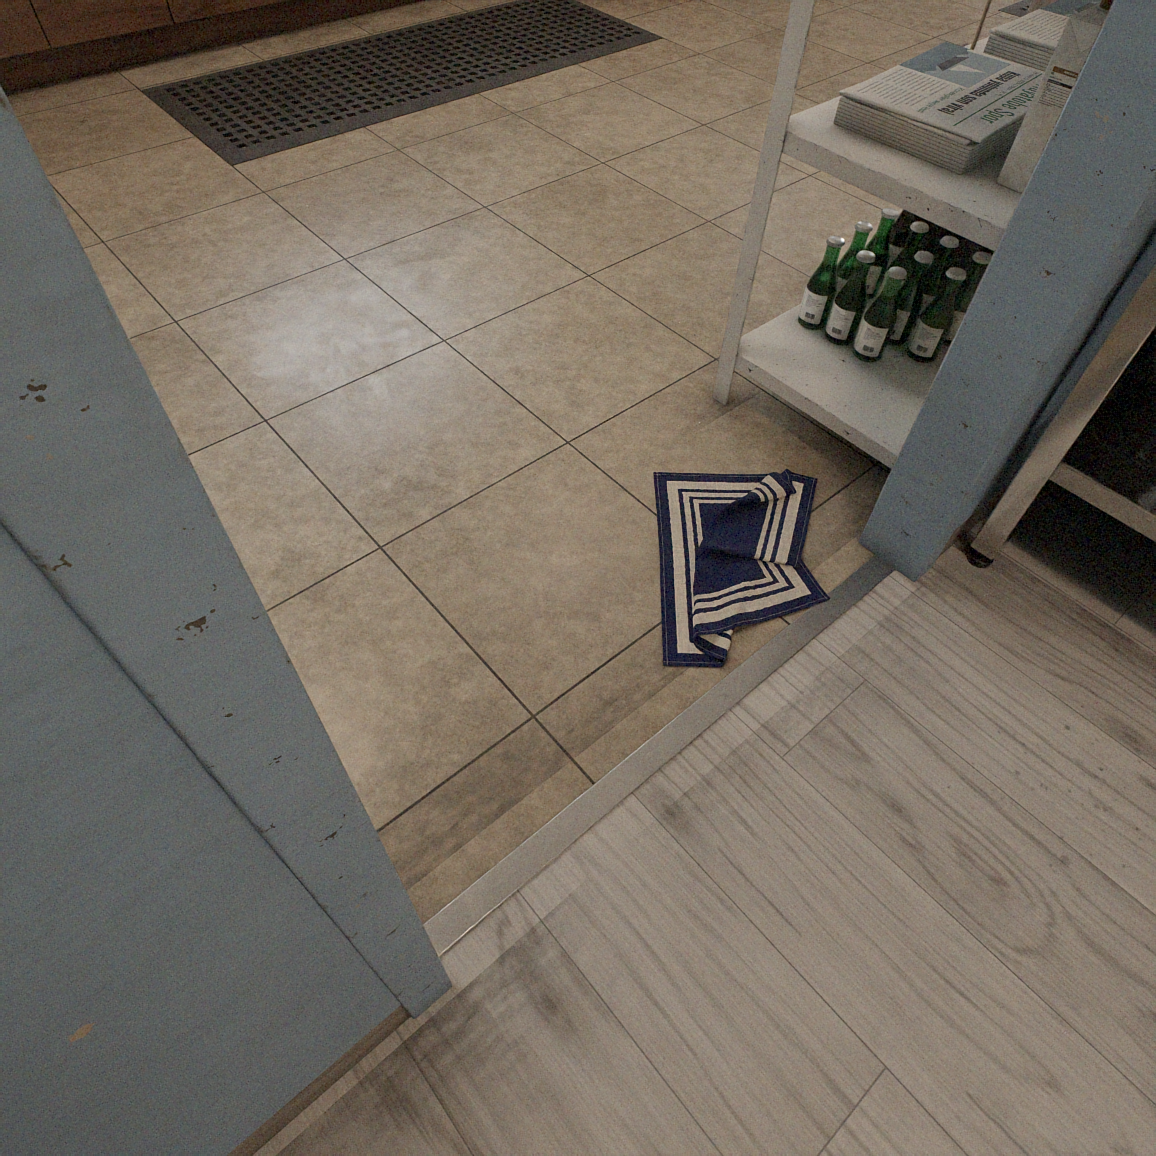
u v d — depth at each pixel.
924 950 0.913
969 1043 0.856
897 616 1.211
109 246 1.805
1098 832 1.007
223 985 0.500
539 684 1.119
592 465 1.402
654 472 1.393
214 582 0.280
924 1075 0.836
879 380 1.383
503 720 1.082
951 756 1.067
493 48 2.609
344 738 1.058
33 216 0.178
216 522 0.265
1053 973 0.902
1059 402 1.155
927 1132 0.805
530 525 1.308
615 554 1.274
